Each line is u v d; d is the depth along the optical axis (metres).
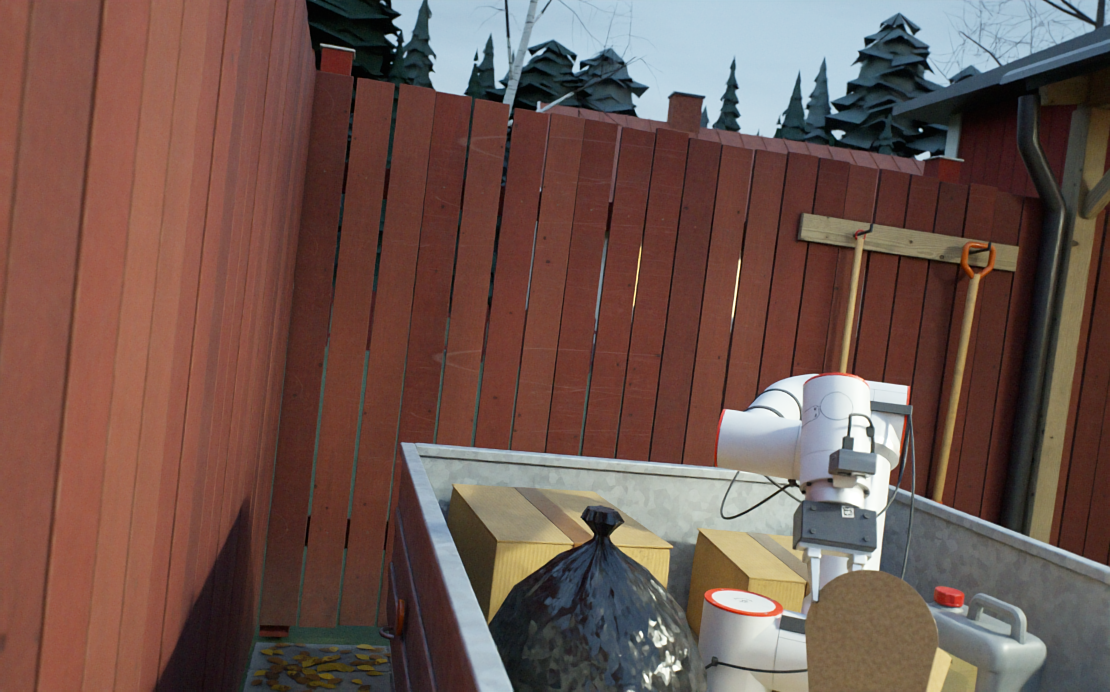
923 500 1.893
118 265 0.656
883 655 0.946
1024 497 3.298
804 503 1.024
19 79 0.433
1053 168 5.790
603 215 2.949
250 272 1.521
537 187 2.893
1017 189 6.087
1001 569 1.662
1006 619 1.637
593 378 2.981
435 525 1.208
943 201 3.232
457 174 2.833
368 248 2.786
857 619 0.973
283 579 2.798
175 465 1.002
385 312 2.811
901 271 3.212
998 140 6.322
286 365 2.755
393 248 2.803
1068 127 5.704
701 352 3.061
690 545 1.980
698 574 1.888
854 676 0.956
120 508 0.753
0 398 0.456
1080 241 3.261
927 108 6.733
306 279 2.751
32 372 0.499
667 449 3.057
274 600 2.796
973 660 1.372
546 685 1.118
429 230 2.825
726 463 1.202
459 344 2.872
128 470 0.767
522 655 1.151
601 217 2.948
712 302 3.057
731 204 3.048
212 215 1.055
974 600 1.443
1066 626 1.505
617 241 2.967
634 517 1.946
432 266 2.835
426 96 2.793
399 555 1.669
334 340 2.782
